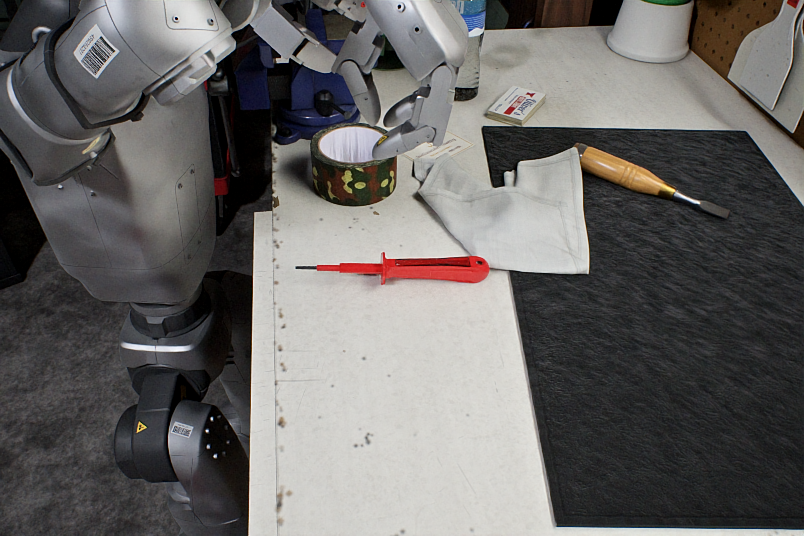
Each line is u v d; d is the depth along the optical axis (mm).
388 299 658
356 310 646
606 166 792
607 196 792
